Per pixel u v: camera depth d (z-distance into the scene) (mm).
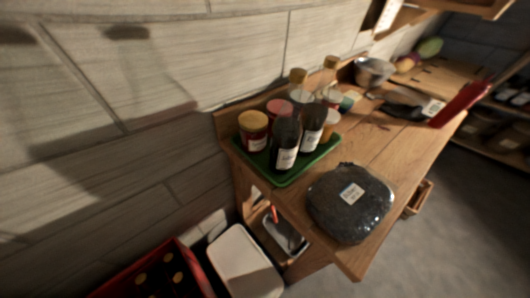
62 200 420
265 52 540
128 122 403
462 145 1984
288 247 1063
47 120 327
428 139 710
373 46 1067
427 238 1367
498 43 1766
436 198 1608
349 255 407
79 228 488
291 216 476
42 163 359
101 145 398
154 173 530
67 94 322
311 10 573
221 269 882
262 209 1202
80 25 290
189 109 479
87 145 385
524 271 1311
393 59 1501
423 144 688
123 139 418
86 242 529
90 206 468
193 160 603
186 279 690
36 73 292
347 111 792
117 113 380
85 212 470
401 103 832
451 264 1274
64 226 460
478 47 1841
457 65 1622
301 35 604
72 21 286
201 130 548
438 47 1589
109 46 319
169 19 351
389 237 1337
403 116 786
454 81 1412
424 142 696
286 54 606
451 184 1728
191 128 519
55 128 339
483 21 1765
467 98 657
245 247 952
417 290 1152
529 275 1300
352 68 996
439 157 1955
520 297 1212
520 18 1657
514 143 1794
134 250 690
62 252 502
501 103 1742
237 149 552
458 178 1785
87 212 474
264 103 644
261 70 570
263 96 621
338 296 1080
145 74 371
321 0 579
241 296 827
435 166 1862
